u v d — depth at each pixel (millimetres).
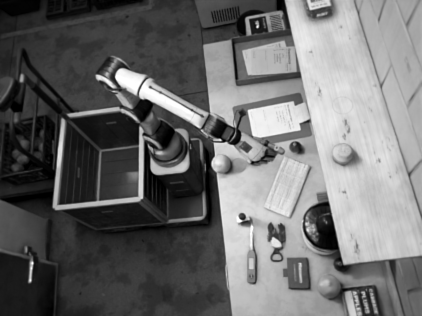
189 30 3234
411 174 1138
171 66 3127
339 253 1546
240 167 1748
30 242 2512
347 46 1338
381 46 1211
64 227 2753
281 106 1824
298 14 1421
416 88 1010
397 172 1151
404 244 1074
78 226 2739
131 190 2556
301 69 1333
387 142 1190
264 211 1657
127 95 1584
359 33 1350
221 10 3015
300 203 1645
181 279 2490
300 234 1598
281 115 1806
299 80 1866
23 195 2692
